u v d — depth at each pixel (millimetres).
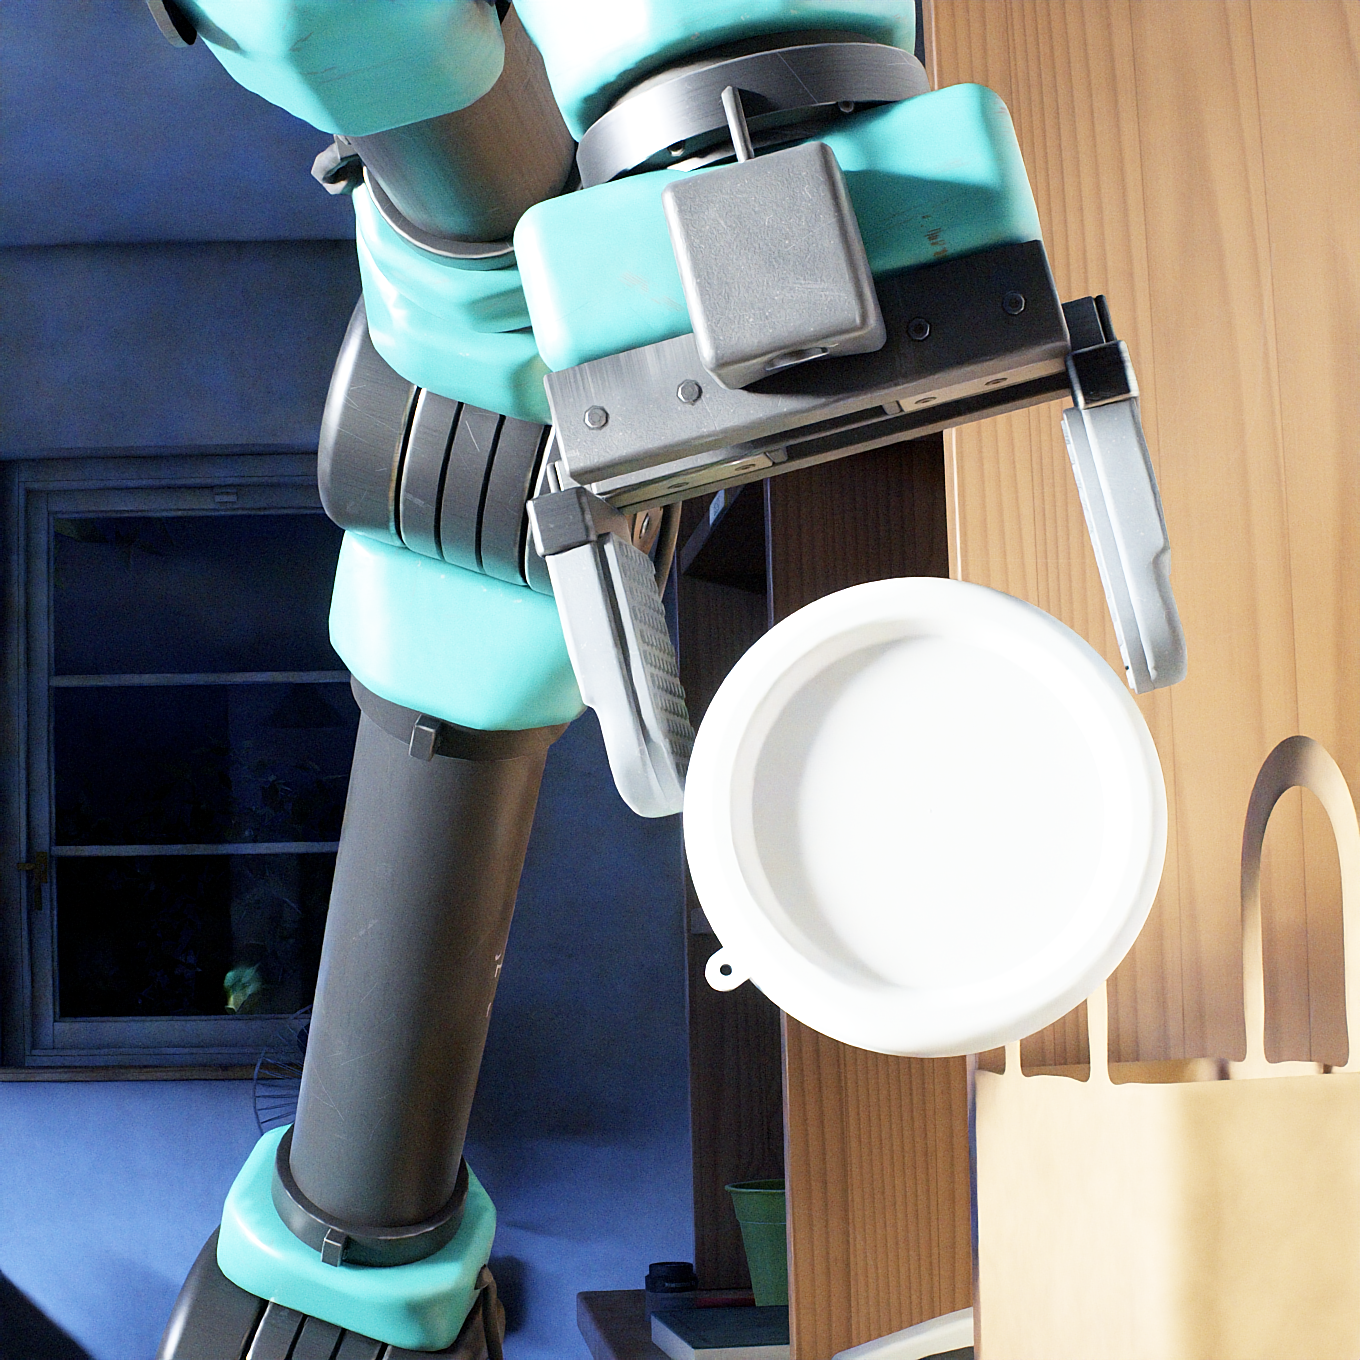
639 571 534
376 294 810
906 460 1882
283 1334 1101
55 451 5248
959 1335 1567
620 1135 5188
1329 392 1268
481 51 574
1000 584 1243
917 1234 1828
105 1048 5247
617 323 509
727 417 504
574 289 510
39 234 5168
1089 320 506
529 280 514
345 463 876
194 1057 5222
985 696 513
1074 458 505
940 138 501
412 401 864
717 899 498
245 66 571
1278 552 1258
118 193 4923
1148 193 1269
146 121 4508
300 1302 1096
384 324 819
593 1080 5194
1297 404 1266
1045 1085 1067
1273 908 1240
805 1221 1821
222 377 5262
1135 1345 967
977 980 500
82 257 5259
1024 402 540
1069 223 1264
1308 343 1270
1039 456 1251
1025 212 500
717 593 2499
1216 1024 1232
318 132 4619
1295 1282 960
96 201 4966
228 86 4349
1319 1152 967
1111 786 509
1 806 5234
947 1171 1834
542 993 5201
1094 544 502
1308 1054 1235
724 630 2496
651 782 513
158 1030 5261
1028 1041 1223
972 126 500
